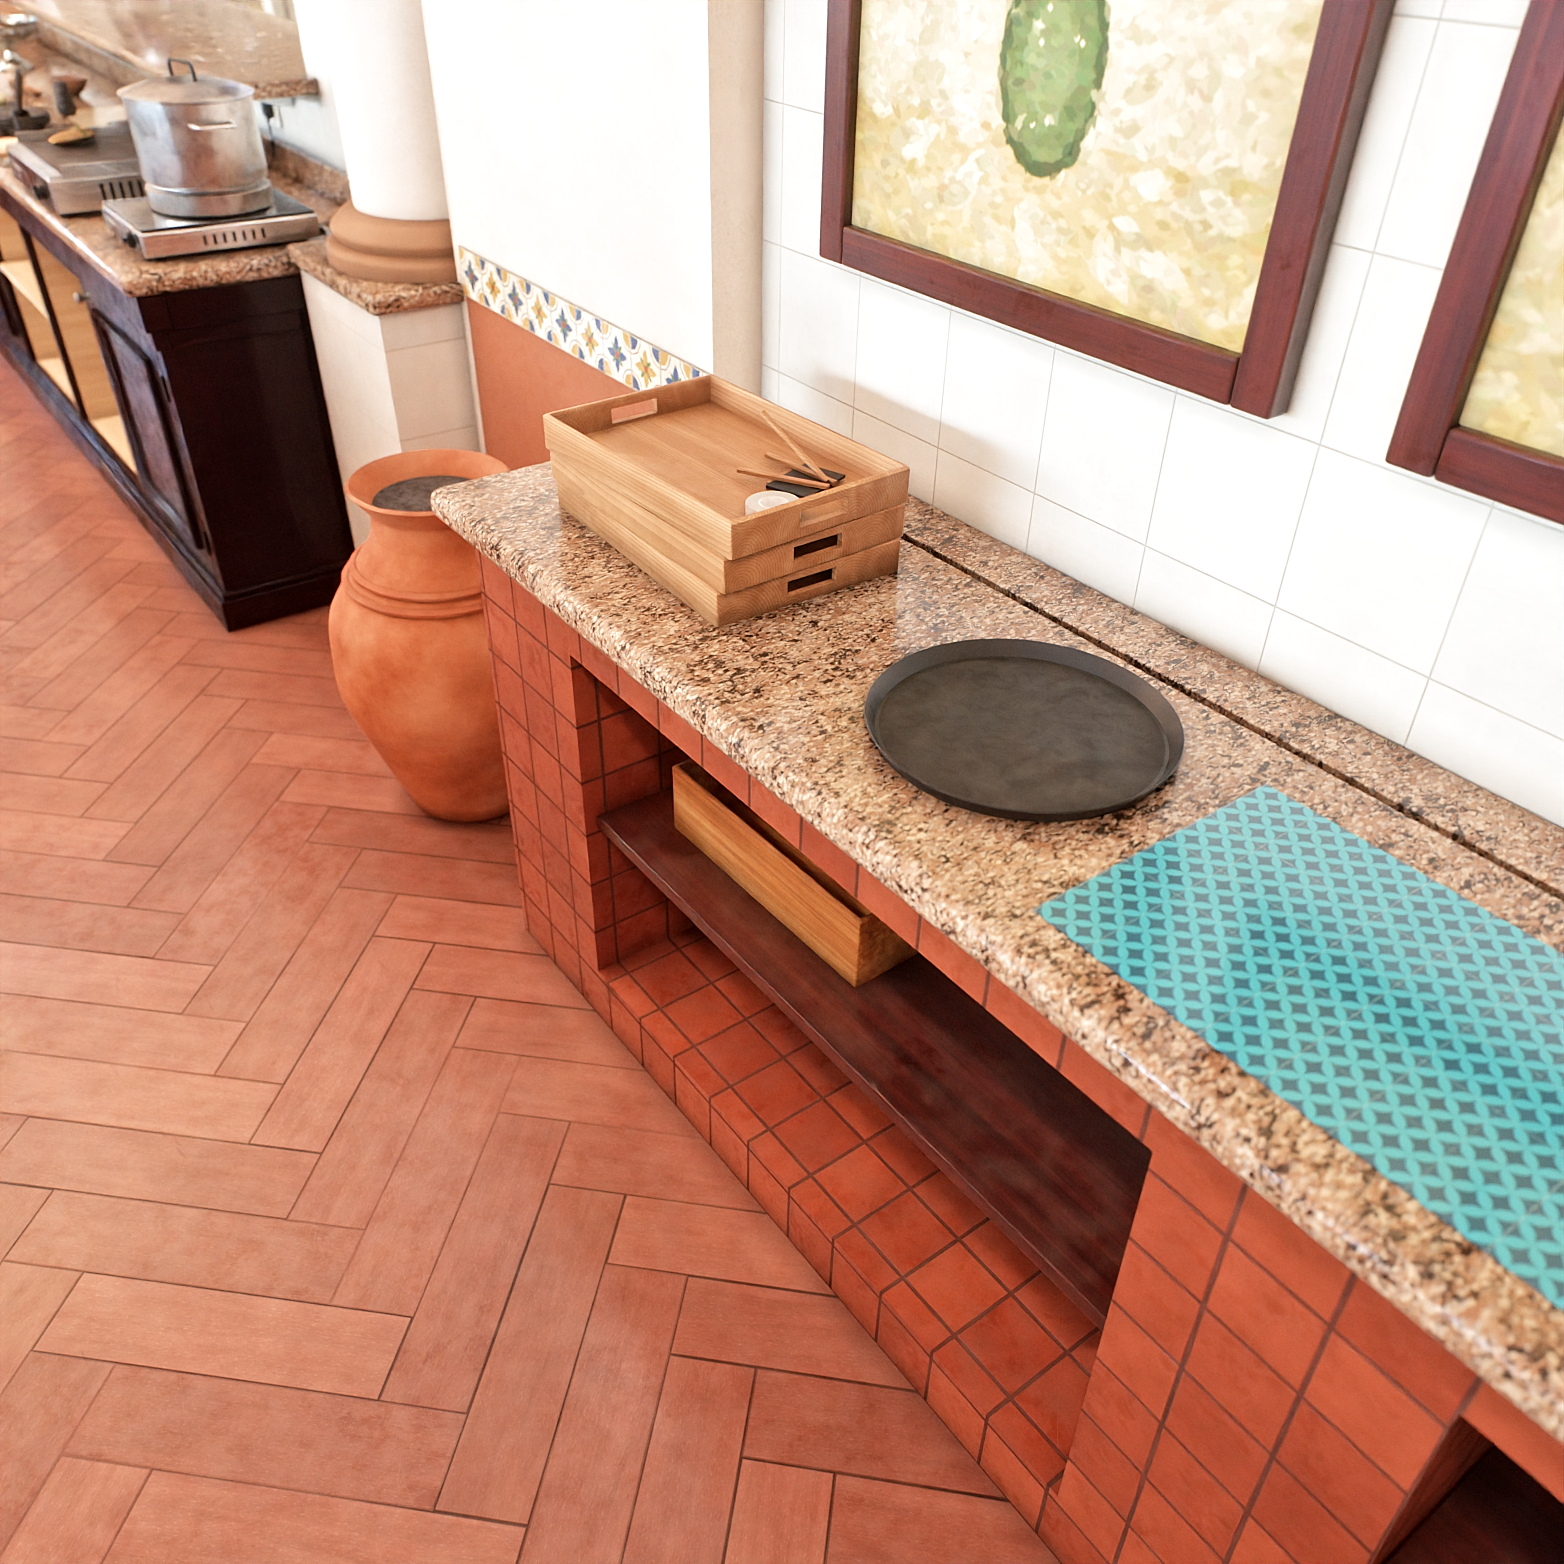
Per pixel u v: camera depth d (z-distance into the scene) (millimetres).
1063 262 1628
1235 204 1418
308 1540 1656
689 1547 1655
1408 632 1448
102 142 3556
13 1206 2039
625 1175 2100
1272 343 1417
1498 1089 1090
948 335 1862
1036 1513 1657
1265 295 1405
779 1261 1981
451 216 2795
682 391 1998
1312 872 1311
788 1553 1652
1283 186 1349
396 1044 2315
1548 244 1189
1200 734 1512
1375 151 1304
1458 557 1374
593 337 2474
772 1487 1715
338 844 2760
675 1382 1826
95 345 4214
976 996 1367
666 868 2008
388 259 2854
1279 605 1570
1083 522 1776
